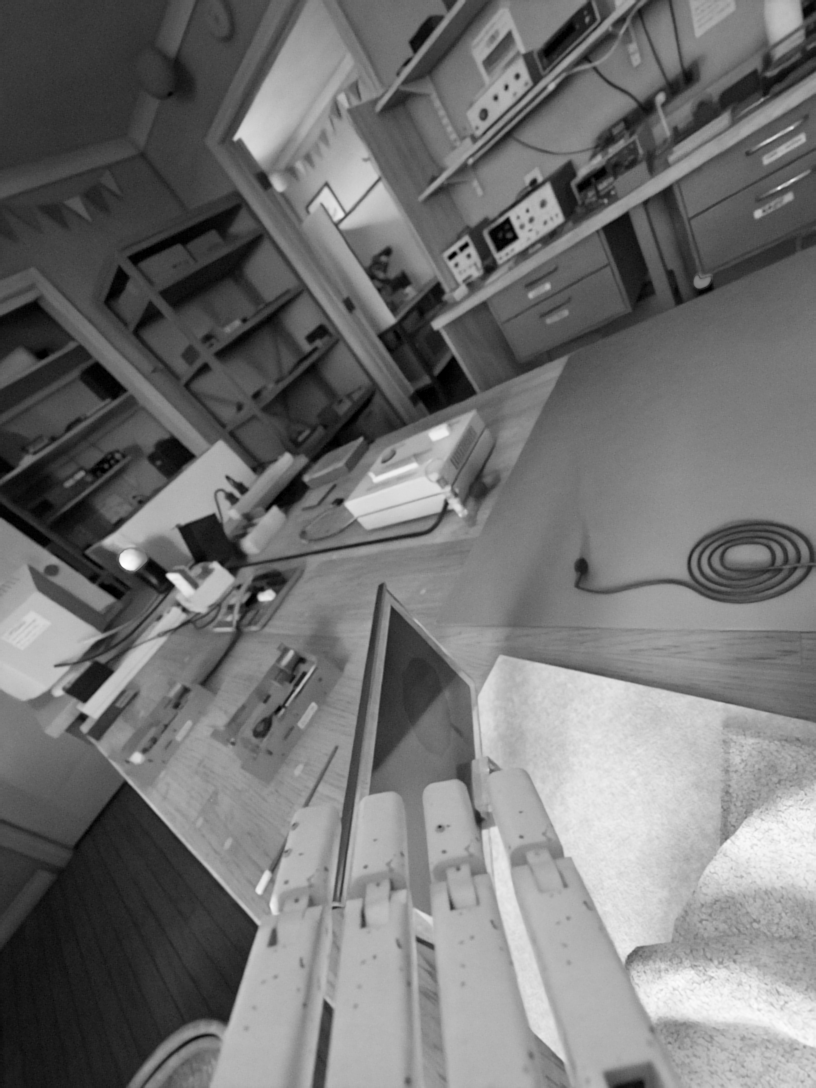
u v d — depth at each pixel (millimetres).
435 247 1995
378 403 3331
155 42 2154
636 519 392
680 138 1425
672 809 229
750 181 1236
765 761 217
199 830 449
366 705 218
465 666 392
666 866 214
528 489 533
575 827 249
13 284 2179
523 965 220
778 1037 156
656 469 423
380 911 101
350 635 542
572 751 280
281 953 93
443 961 87
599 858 232
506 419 728
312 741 443
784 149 1168
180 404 2679
